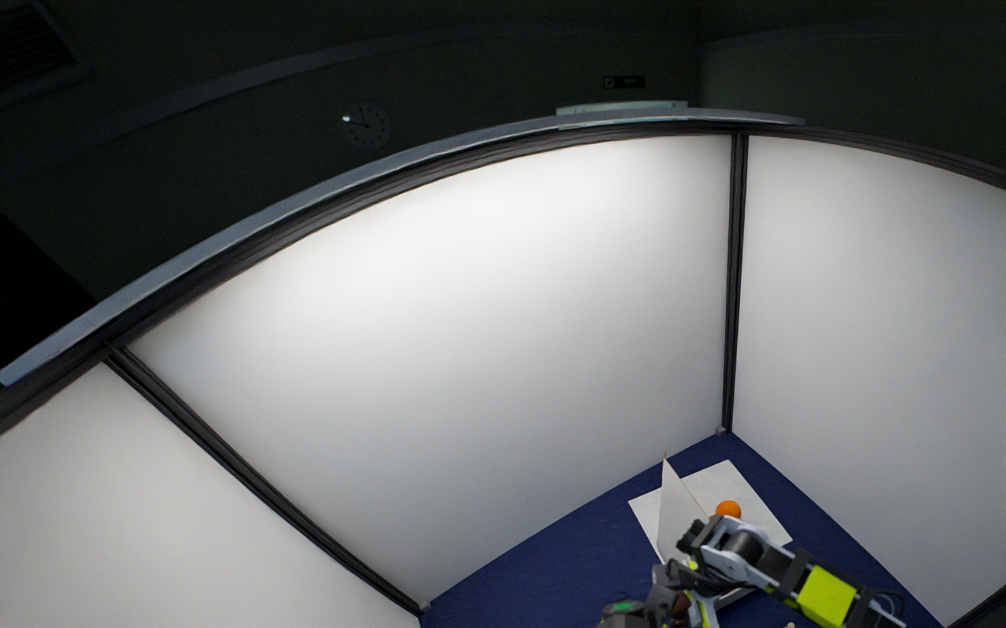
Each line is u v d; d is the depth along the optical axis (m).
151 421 0.242
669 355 1.008
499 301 0.617
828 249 0.658
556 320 0.730
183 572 0.257
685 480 1.283
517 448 0.909
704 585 0.652
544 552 1.135
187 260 0.155
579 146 0.465
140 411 0.224
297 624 0.466
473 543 1.018
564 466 1.061
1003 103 0.802
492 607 1.035
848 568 1.113
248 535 0.413
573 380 0.876
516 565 1.110
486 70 1.085
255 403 0.393
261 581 0.412
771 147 0.568
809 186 0.581
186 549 0.271
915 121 1.127
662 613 0.577
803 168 0.559
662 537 1.025
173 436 0.280
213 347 0.290
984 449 0.648
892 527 0.998
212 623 0.281
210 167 0.613
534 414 0.873
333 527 0.662
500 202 0.471
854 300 0.696
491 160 0.389
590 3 1.011
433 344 0.588
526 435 0.900
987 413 0.602
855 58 1.045
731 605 1.051
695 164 0.607
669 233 0.719
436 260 0.478
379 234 0.380
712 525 0.591
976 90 0.833
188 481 0.299
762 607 1.048
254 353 0.348
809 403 1.003
